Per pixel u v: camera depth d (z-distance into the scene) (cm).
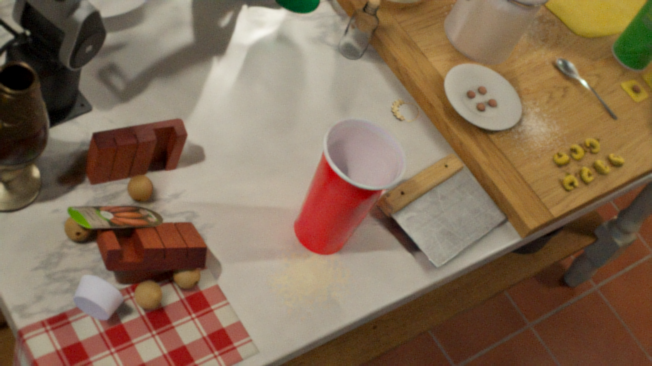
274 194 120.7
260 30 136.9
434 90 137.6
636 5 167.3
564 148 139.4
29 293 102.3
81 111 118.0
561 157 137.0
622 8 165.3
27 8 107.3
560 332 235.3
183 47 130.3
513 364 225.2
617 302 247.1
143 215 110.4
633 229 223.7
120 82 123.2
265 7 140.1
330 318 112.7
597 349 235.9
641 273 255.9
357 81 137.2
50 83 111.3
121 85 123.0
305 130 128.6
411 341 219.8
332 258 117.7
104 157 109.2
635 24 151.7
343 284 116.0
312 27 140.7
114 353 101.4
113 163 111.1
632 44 152.9
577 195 134.6
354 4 143.0
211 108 125.6
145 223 108.7
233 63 131.5
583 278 240.3
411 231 122.9
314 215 112.5
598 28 159.4
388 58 140.3
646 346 241.5
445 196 128.3
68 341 100.4
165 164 117.0
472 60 144.2
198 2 136.3
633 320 245.2
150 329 104.4
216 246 113.5
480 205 129.4
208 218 115.4
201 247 105.7
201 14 135.0
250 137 124.8
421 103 137.6
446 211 126.8
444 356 220.3
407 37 142.5
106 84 122.3
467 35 142.1
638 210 219.8
